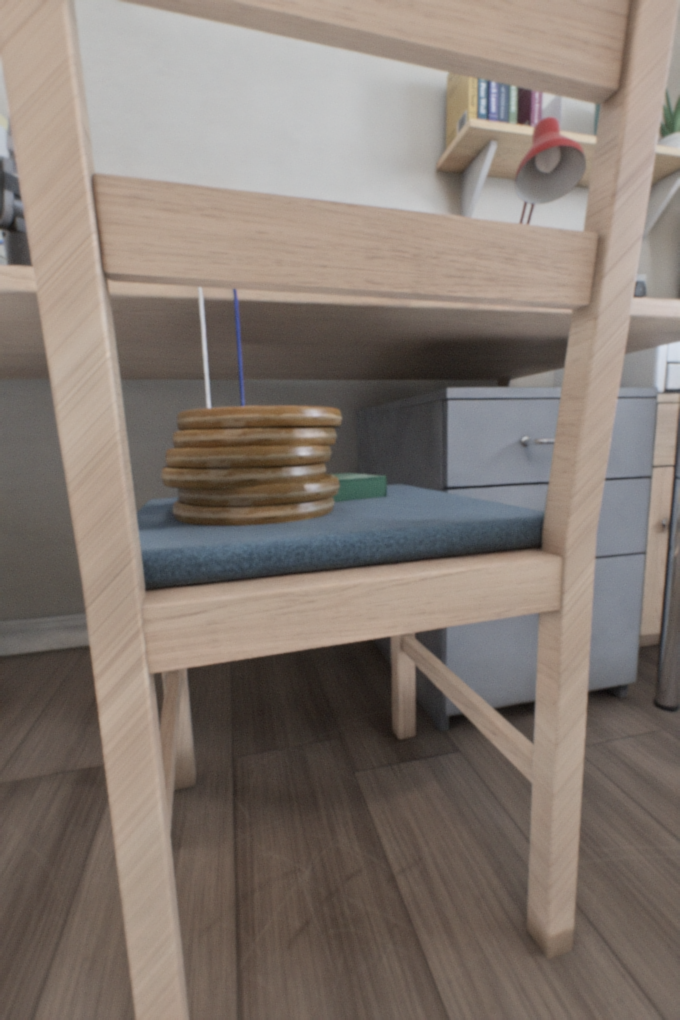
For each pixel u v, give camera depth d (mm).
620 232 357
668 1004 450
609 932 517
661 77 335
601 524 875
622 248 361
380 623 382
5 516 1220
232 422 437
